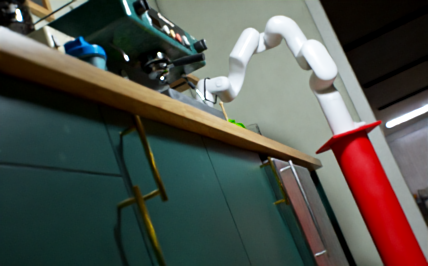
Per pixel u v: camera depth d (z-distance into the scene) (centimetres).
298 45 244.8
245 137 171.0
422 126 1506.6
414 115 1394.6
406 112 1317.0
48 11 229.0
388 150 316.3
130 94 107.4
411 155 1513.6
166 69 184.2
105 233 86.4
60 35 145.6
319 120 333.2
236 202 149.6
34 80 86.9
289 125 339.1
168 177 116.9
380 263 311.6
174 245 105.7
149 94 116.1
